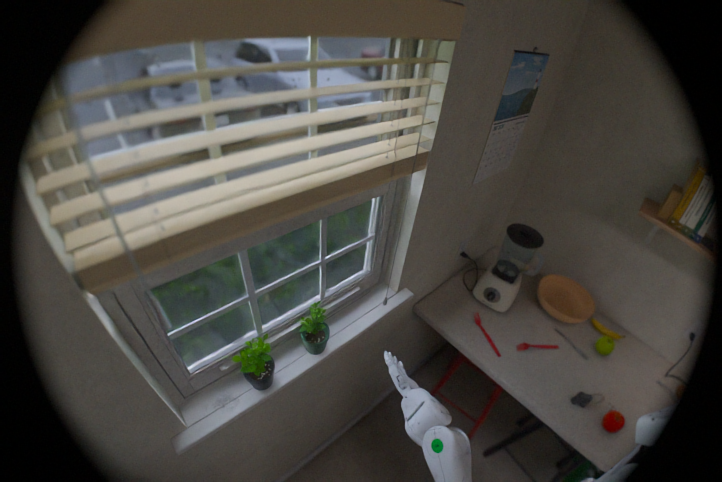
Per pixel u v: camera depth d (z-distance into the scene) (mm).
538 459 1634
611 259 1260
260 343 746
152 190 391
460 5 557
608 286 1307
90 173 330
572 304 1374
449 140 814
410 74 725
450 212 1069
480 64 724
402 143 711
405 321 1377
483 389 1975
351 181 641
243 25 343
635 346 1222
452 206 1053
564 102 1185
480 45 684
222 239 503
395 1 461
